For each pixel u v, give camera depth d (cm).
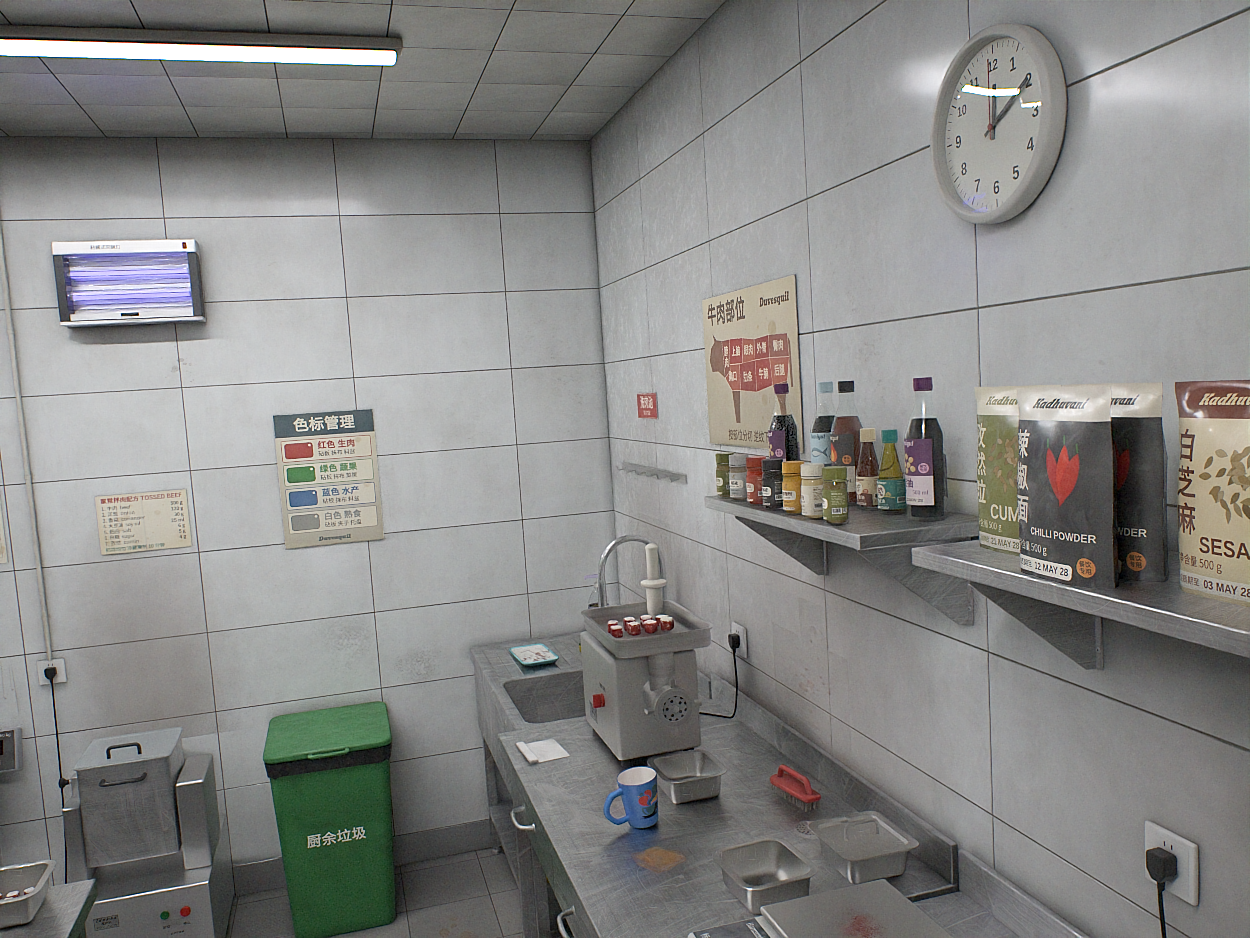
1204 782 130.2
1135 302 134.4
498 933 333.7
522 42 274.6
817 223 218.0
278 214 357.7
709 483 295.6
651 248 328.0
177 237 348.7
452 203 375.1
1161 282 130.0
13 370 335.5
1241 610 99.5
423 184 371.6
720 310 274.3
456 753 390.6
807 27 214.5
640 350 349.3
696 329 294.7
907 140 182.4
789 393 237.5
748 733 271.0
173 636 357.8
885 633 205.4
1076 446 113.2
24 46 239.9
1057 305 148.8
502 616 392.0
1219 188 120.3
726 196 264.6
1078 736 152.5
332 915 337.2
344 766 331.8
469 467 384.1
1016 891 166.6
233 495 360.1
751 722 273.3
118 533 349.6
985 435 139.6
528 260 384.9
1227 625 94.5
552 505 394.6
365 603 376.4
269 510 364.1
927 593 173.7
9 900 188.6
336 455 369.0
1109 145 136.3
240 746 367.0
